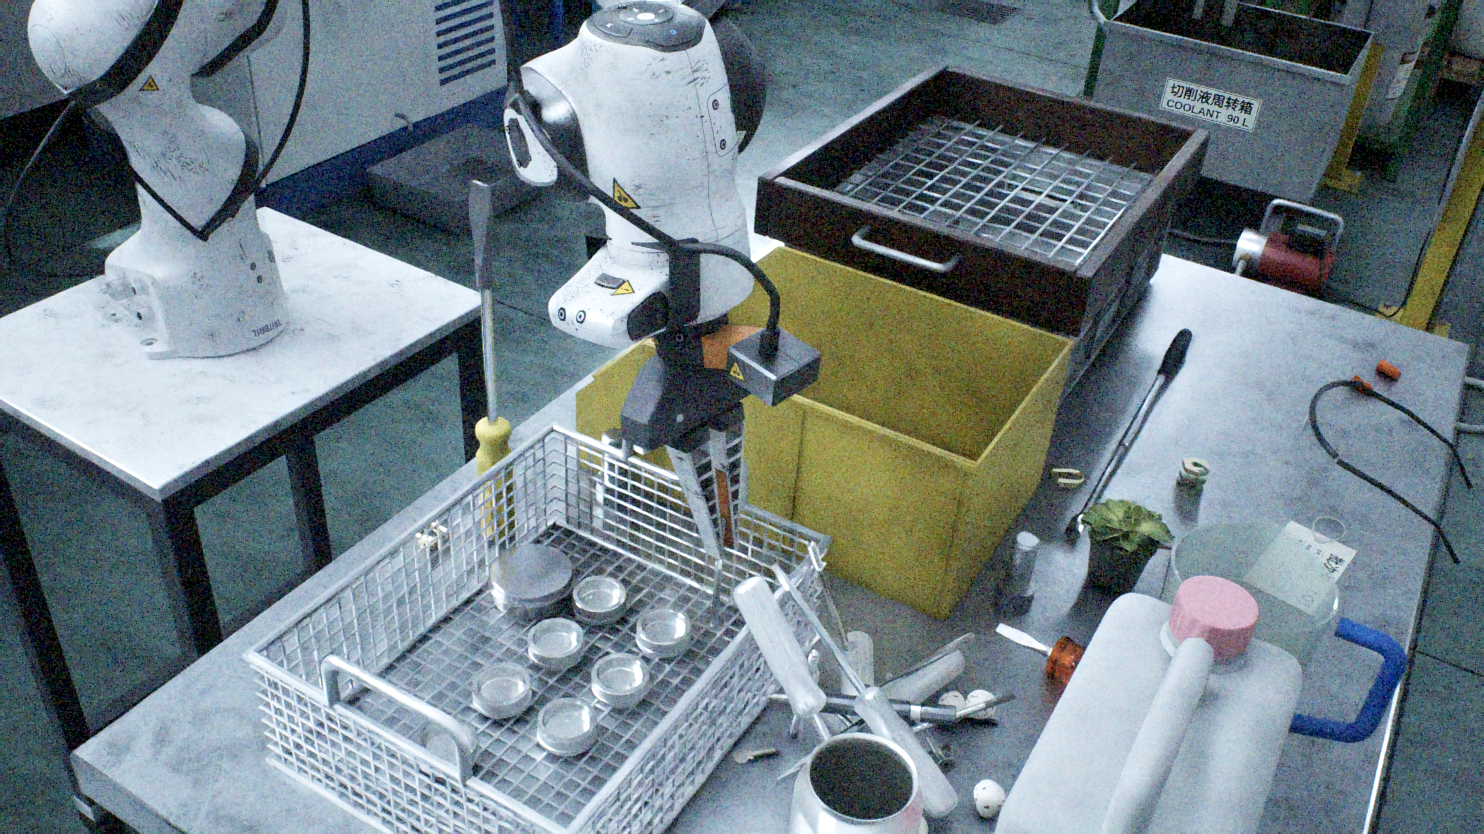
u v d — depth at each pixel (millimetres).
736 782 846
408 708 701
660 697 897
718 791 839
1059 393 1080
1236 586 652
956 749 883
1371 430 1258
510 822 807
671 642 922
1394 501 1161
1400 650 817
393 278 1497
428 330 1407
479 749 854
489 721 868
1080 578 1042
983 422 1137
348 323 1407
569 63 767
